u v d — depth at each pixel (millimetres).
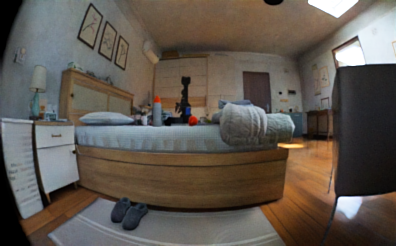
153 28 3185
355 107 323
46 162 435
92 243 332
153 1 2239
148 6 2349
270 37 3780
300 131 4538
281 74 4937
